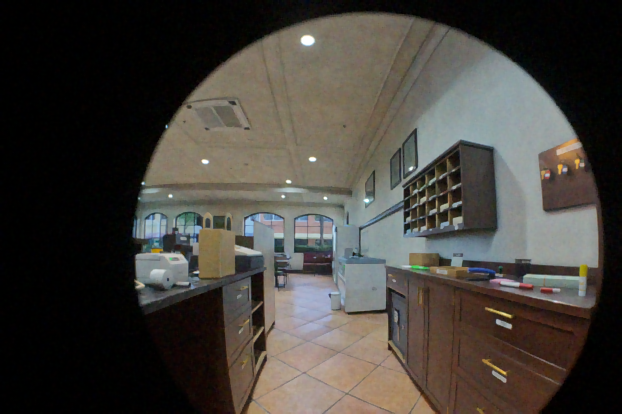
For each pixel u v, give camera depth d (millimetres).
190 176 5375
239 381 1054
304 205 9342
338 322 2837
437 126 1896
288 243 9176
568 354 456
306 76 2333
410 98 2462
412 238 2469
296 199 8658
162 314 842
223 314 928
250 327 1309
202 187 6112
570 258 813
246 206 8765
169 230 7942
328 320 2917
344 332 2483
